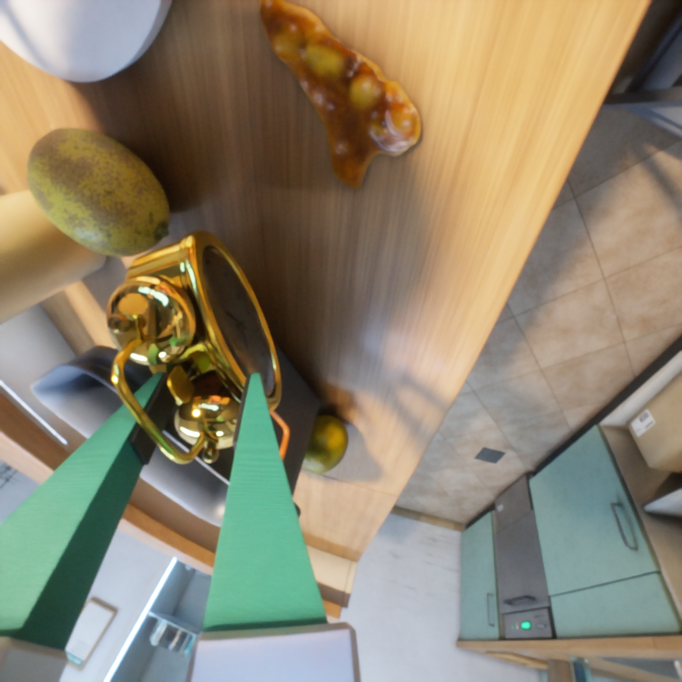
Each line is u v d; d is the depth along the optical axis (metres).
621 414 1.164
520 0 0.107
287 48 0.132
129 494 0.081
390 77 0.136
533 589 1.357
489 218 0.167
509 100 0.129
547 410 1.402
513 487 1.838
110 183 0.159
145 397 0.095
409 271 0.204
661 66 0.517
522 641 1.273
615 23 0.103
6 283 0.189
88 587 0.062
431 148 0.152
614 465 1.094
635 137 0.695
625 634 0.848
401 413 0.305
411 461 0.361
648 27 0.567
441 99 0.137
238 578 0.056
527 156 0.142
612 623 0.902
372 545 2.345
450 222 0.175
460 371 0.249
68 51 0.147
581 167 0.773
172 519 0.643
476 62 0.124
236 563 0.059
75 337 0.397
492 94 0.130
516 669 1.779
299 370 0.303
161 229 0.194
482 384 1.408
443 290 0.206
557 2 0.104
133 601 1.903
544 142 0.136
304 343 0.276
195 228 0.225
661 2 0.539
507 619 1.482
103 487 0.070
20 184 0.241
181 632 1.579
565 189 0.820
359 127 0.152
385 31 0.125
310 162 0.173
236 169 0.187
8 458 0.444
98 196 0.157
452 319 0.219
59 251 0.219
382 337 0.248
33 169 0.150
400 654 1.823
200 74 0.155
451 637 1.904
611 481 1.081
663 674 0.953
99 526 0.067
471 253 0.183
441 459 1.917
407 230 0.186
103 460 0.074
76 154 0.151
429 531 2.453
